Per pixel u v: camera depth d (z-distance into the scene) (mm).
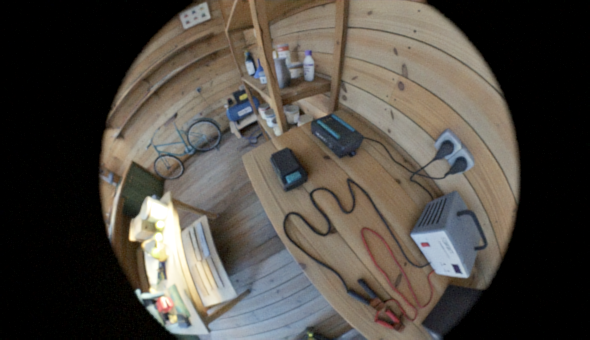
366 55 248
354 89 394
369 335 107
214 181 1299
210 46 607
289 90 394
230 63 975
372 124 433
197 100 1052
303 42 382
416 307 122
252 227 1037
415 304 129
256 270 831
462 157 154
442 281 138
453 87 106
